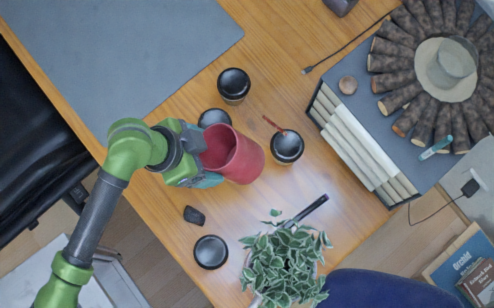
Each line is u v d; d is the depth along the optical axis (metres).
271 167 1.373
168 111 1.390
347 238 1.350
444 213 2.118
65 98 1.389
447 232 2.107
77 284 0.918
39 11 1.423
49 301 0.927
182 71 1.403
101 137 1.375
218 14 1.427
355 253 2.091
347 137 1.211
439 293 1.672
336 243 1.348
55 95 1.393
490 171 1.705
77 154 1.432
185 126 1.048
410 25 1.134
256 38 1.422
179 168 0.997
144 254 2.080
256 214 1.356
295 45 1.420
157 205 1.356
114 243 2.084
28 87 1.563
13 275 1.368
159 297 2.057
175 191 1.361
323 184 1.369
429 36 1.140
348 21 1.433
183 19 1.424
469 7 1.145
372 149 1.143
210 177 1.063
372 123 1.139
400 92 1.112
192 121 1.387
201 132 1.034
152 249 2.083
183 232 1.347
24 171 1.372
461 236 1.885
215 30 1.420
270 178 1.369
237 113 1.392
